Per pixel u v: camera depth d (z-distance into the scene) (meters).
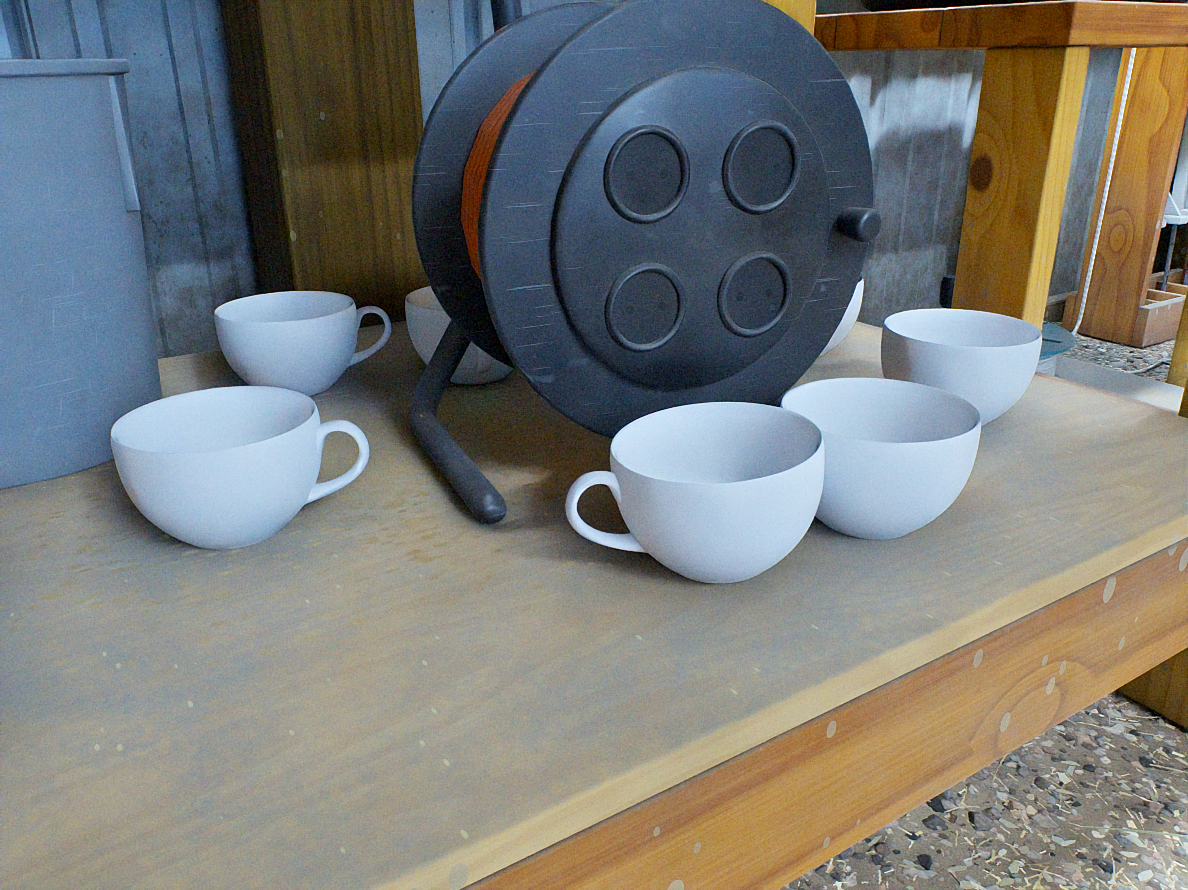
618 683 0.388
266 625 0.431
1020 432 0.641
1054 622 0.481
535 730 0.361
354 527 0.521
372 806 0.325
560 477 0.580
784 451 0.487
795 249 0.523
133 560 0.489
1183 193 1.738
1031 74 0.901
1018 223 0.945
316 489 0.512
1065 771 0.680
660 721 0.365
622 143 0.456
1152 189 1.572
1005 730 0.491
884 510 0.471
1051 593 0.470
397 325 0.919
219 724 0.367
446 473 0.561
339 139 0.853
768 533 0.423
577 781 0.336
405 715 0.370
